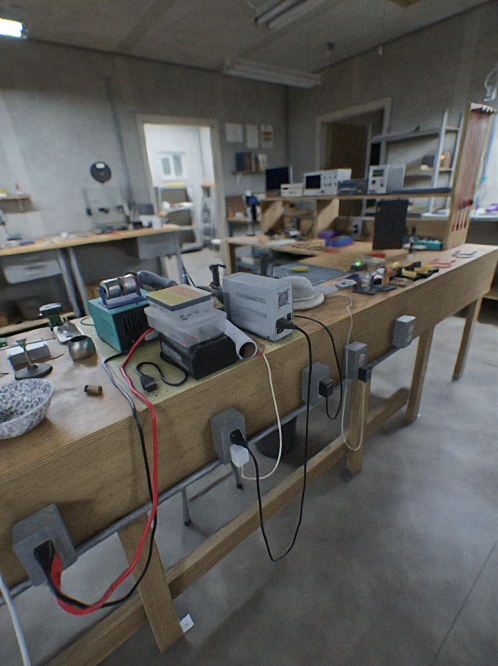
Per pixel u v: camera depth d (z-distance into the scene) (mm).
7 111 2913
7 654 963
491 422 1720
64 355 883
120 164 3607
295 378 927
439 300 1441
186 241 7181
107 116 3400
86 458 592
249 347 818
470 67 3002
